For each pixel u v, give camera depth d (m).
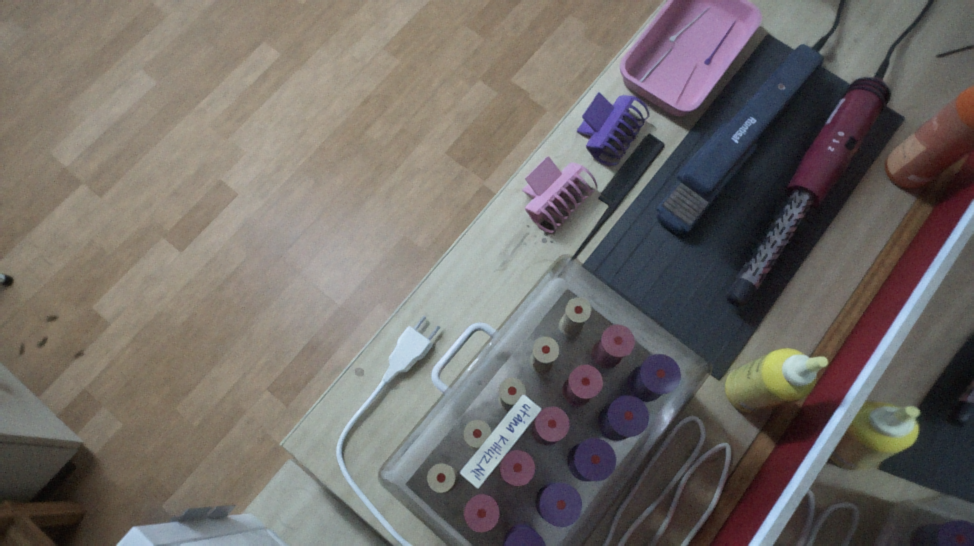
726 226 0.751
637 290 0.730
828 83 0.802
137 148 1.681
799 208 0.719
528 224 0.756
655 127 0.790
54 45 1.769
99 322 1.553
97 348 1.535
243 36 1.773
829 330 0.720
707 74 0.805
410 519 0.667
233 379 1.512
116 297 1.570
